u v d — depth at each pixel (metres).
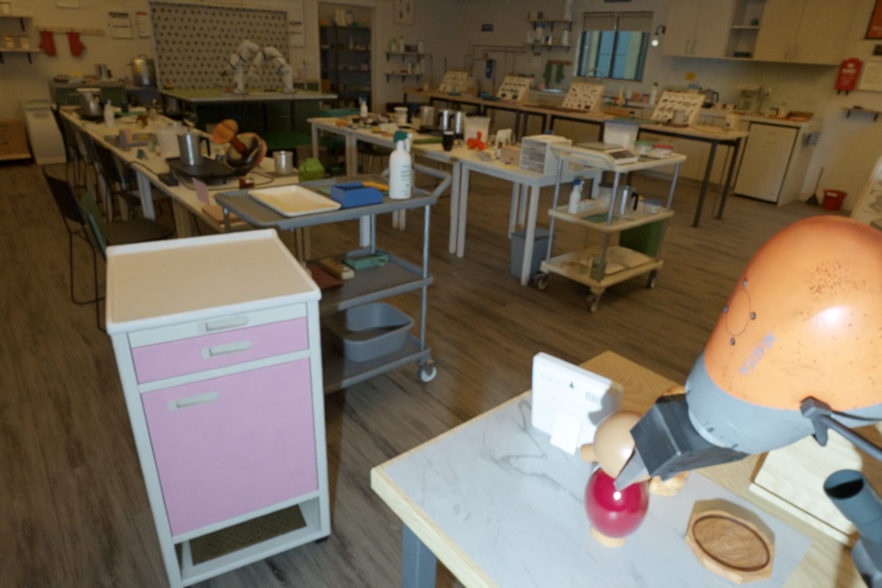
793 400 0.377
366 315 2.642
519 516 0.730
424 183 6.314
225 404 1.327
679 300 3.566
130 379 1.192
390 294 2.196
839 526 0.711
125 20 6.890
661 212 3.567
